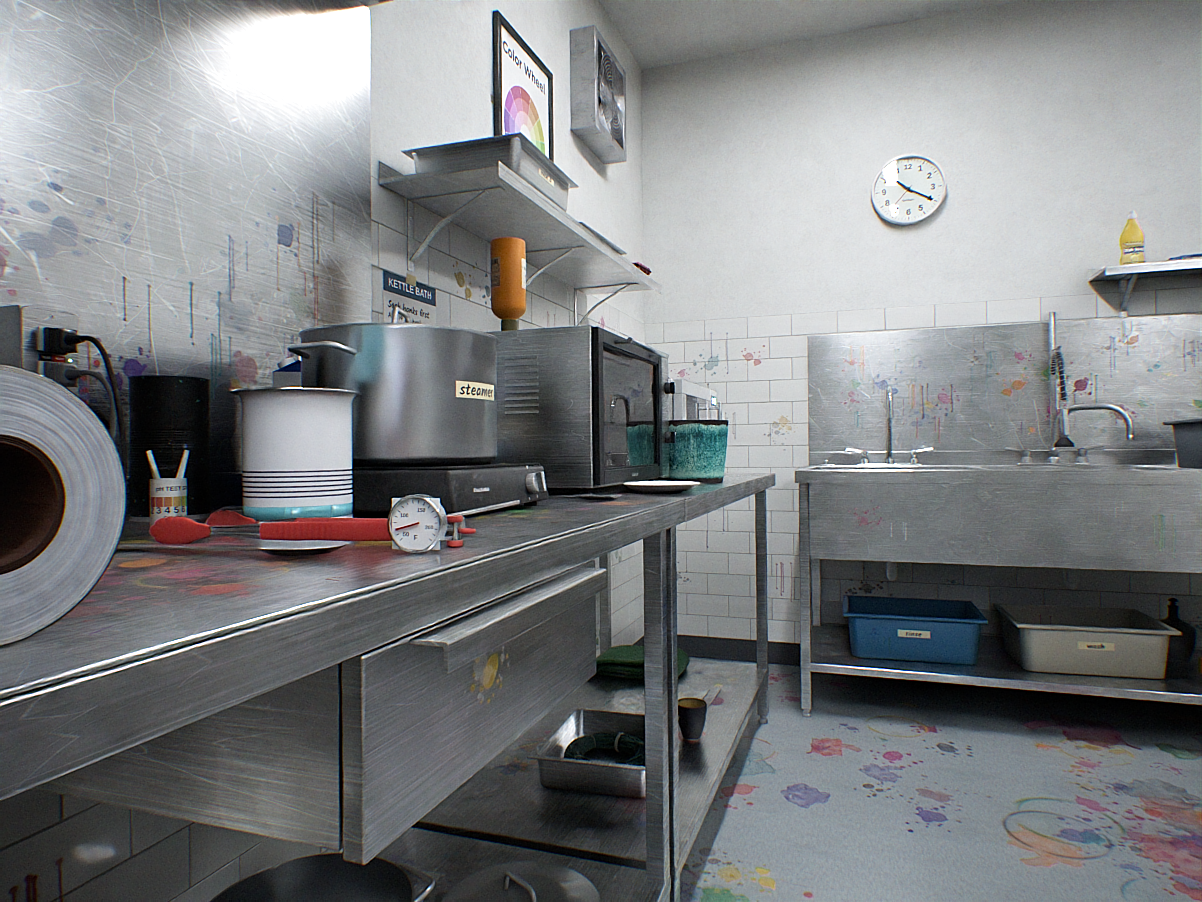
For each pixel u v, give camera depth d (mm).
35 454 382
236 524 831
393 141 1736
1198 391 2906
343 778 528
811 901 1642
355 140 1593
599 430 1481
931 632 2734
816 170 3387
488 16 2180
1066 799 2101
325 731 537
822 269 3378
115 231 1082
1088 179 3036
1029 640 2618
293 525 745
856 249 3330
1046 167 3086
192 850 1197
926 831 1935
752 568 3476
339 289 1540
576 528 891
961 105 3191
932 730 2619
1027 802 2086
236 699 410
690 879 1730
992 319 3147
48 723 317
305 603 465
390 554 681
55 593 391
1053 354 2958
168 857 1157
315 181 1476
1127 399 2984
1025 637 2626
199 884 1209
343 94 1558
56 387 392
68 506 397
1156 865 1768
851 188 3337
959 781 2221
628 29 3306
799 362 3406
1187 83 2926
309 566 615
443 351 1087
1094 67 3029
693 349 3568
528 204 1819
